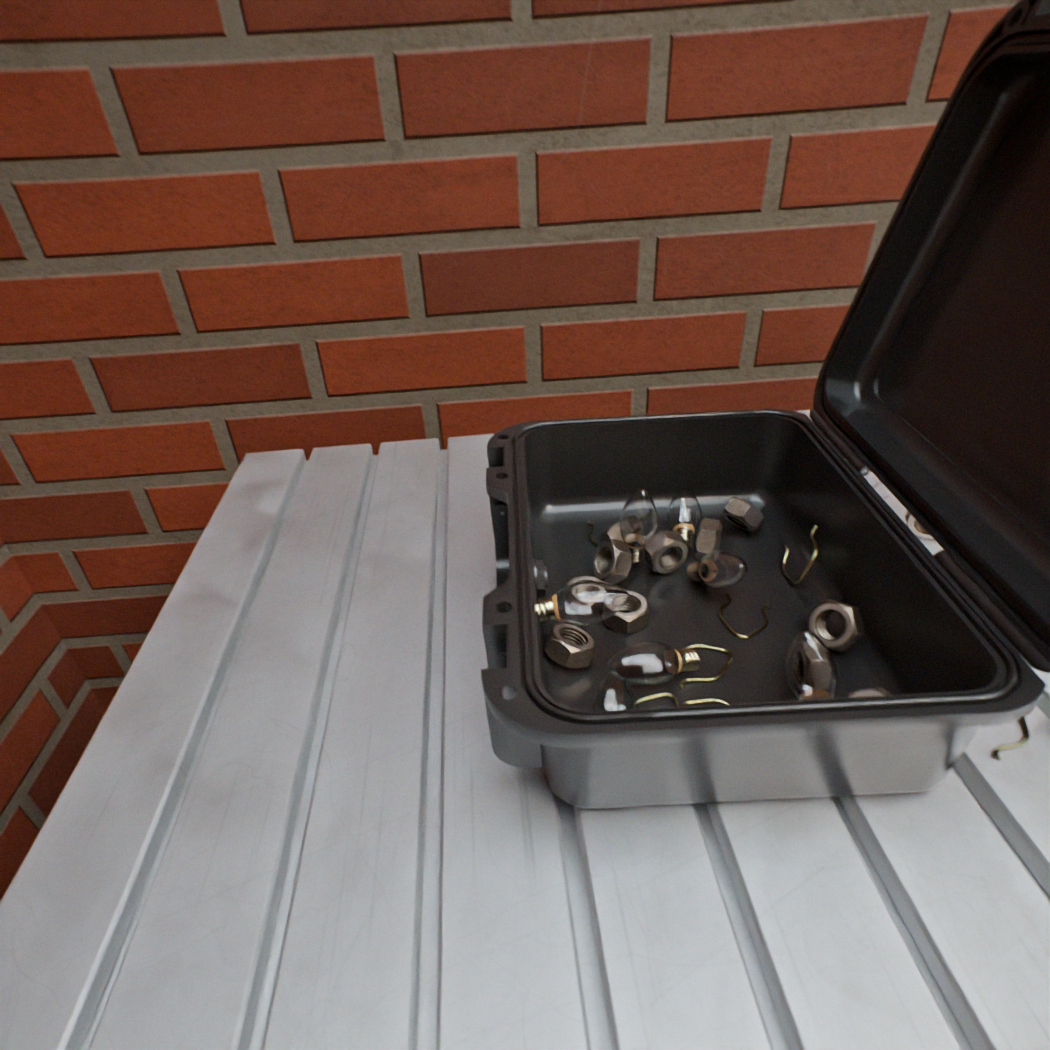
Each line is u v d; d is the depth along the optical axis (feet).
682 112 1.921
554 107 1.896
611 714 0.831
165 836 1.025
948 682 0.972
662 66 1.857
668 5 1.784
